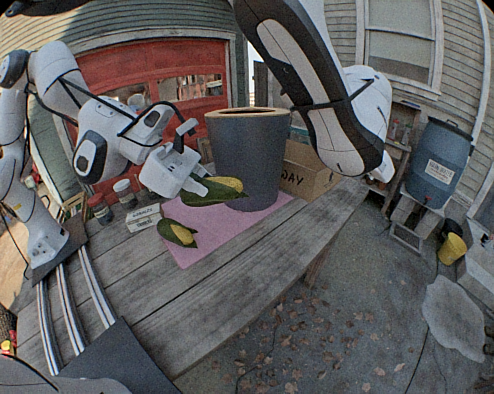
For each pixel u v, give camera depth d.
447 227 1.228
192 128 0.284
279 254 0.444
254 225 0.530
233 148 0.423
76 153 0.212
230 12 1.469
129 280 0.383
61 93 0.165
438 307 0.840
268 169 0.478
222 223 0.540
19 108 0.142
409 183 1.381
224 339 0.290
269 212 0.573
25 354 0.140
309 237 0.484
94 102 0.198
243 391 0.693
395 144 1.342
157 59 1.506
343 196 0.640
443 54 0.536
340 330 0.919
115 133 0.234
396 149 1.330
